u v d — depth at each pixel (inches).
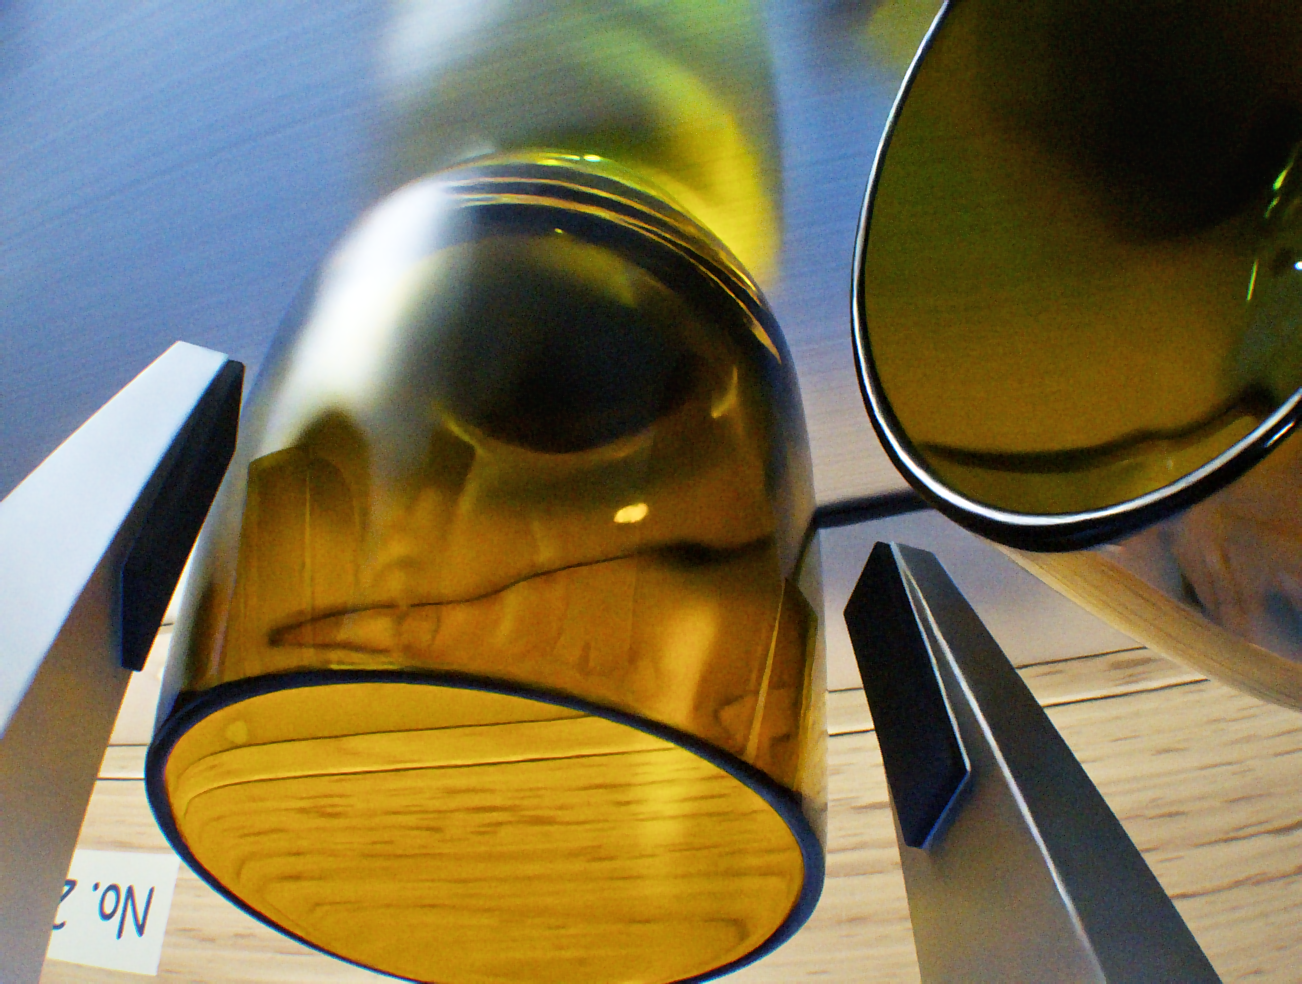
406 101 5.67
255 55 5.46
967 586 8.21
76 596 2.60
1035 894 3.12
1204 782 7.81
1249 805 7.57
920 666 4.07
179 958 8.92
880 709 4.30
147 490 3.19
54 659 2.47
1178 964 2.82
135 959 8.96
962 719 3.81
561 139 5.83
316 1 5.25
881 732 4.25
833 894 8.10
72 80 5.50
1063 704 8.60
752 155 5.86
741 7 5.26
